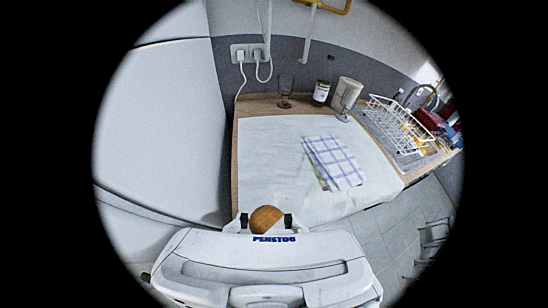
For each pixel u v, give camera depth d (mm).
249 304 53
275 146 376
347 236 108
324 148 375
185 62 170
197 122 246
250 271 75
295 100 582
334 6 256
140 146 90
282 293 52
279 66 466
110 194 54
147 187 95
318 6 243
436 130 601
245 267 77
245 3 232
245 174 310
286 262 84
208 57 292
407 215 1069
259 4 243
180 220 162
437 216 1012
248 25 302
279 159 347
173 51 126
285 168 330
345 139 428
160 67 107
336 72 519
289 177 314
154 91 105
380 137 478
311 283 65
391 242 894
